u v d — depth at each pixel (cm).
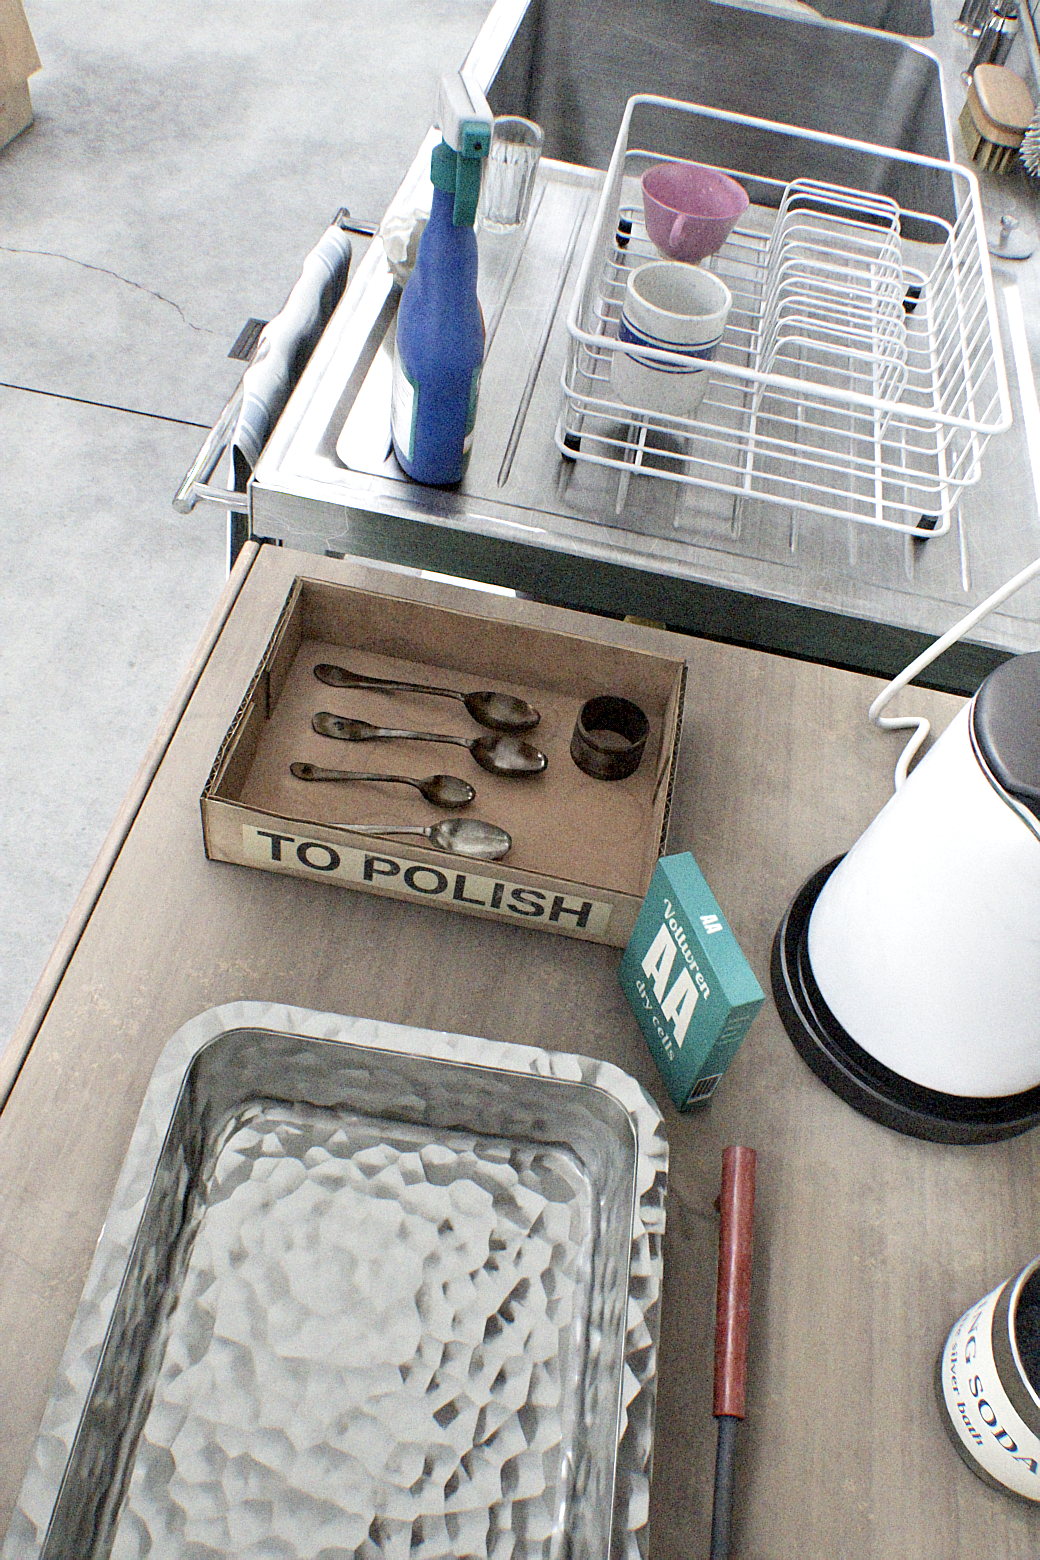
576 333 89.3
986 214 137.6
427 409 90.7
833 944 67.2
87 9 343.8
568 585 95.4
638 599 95.4
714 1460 56.4
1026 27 159.5
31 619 202.8
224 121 313.9
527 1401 56.5
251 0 361.6
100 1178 60.4
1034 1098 68.3
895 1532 55.6
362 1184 61.5
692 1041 63.1
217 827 69.8
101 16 342.2
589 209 126.7
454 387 89.4
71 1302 56.8
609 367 109.7
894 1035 64.8
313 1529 52.2
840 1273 62.6
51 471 225.0
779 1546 54.6
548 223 123.8
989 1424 54.8
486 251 118.9
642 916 66.2
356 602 80.5
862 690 88.3
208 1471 52.9
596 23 170.5
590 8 169.3
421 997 68.8
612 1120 60.3
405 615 80.8
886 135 174.6
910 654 95.1
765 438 93.1
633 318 96.3
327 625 82.3
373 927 71.1
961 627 76.0
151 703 195.6
